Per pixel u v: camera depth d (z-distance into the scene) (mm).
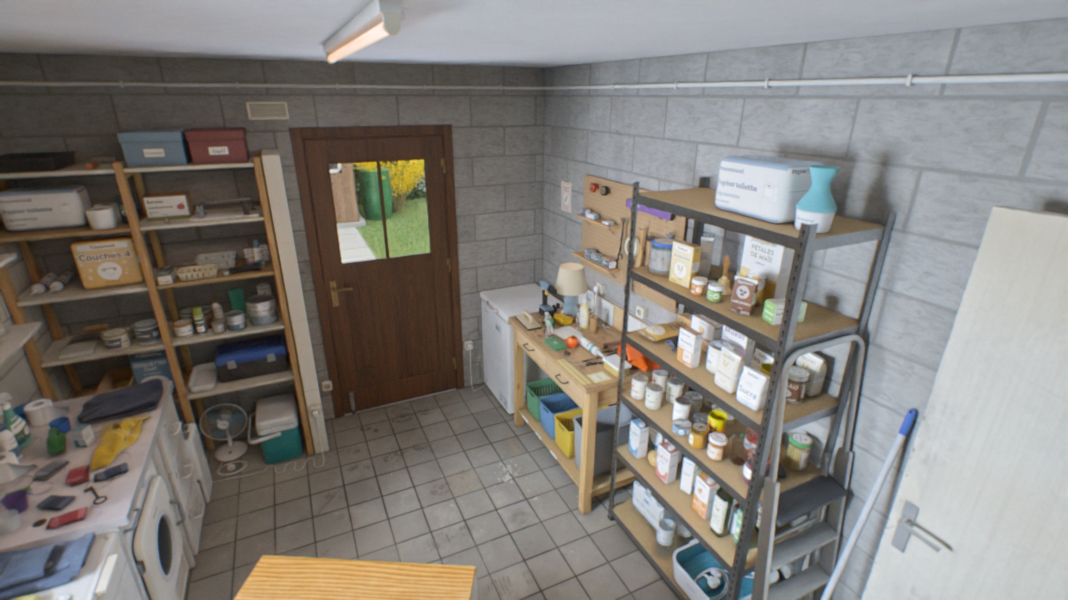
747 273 2113
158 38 1865
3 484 1994
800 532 2076
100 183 2874
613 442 2837
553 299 3952
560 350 3093
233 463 3456
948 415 1517
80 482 1995
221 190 3133
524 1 1102
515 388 3748
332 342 3743
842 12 1232
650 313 3054
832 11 1218
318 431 3437
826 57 1869
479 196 3856
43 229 2626
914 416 1765
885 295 1811
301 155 3244
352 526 2958
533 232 4156
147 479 2304
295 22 1436
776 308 1842
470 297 4106
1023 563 1413
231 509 3074
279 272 3063
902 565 1713
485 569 2691
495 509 3080
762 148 2175
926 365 1725
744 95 2217
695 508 2406
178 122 2932
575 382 2794
